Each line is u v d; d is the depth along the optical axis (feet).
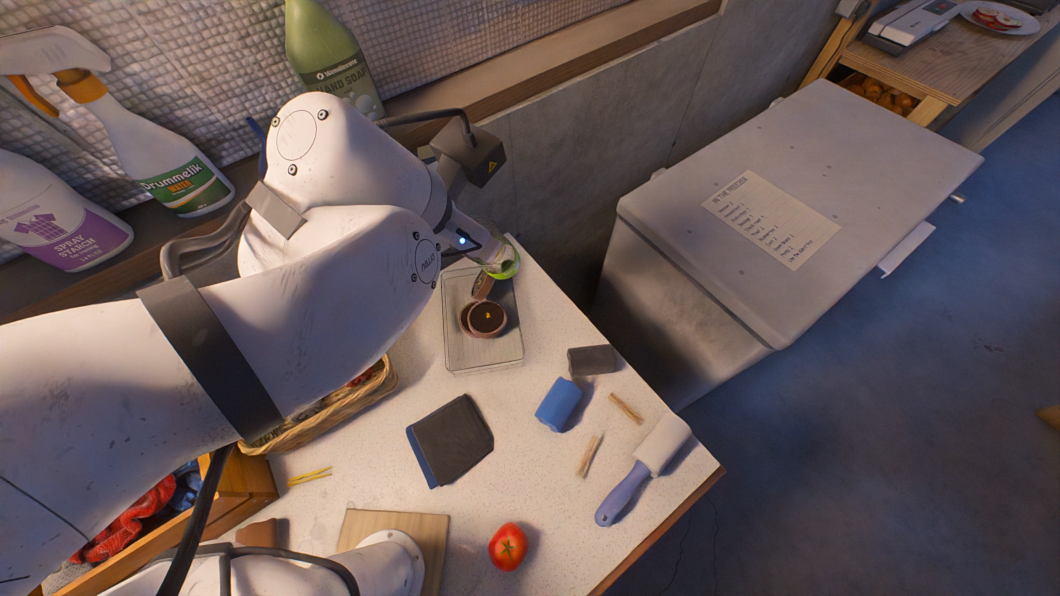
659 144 3.541
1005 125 5.825
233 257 1.784
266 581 1.022
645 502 1.961
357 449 2.144
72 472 0.382
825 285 2.710
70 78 1.160
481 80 2.134
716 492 4.462
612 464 2.061
